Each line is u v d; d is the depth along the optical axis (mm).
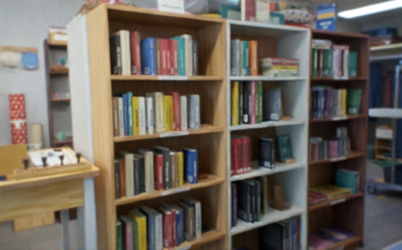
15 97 3109
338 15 5468
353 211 2669
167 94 1731
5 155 1415
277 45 2338
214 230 1924
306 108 2162
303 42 2148
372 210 3415
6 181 1333
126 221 1624
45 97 3404
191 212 1773
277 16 2167
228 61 1795
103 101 1510
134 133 1554
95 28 1532
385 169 3828
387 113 3499
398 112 3406
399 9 5152
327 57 2275
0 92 3193
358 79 2522
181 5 1722
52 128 3272
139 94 1823
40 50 3347
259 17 2024
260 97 1965
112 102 1485
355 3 4704
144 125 1583
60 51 3446
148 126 1611
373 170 5023
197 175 1839
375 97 5685
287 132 2312
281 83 2328
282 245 2173
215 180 1825
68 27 2011
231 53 1891
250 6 1944
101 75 1507
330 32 2231
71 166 1538
